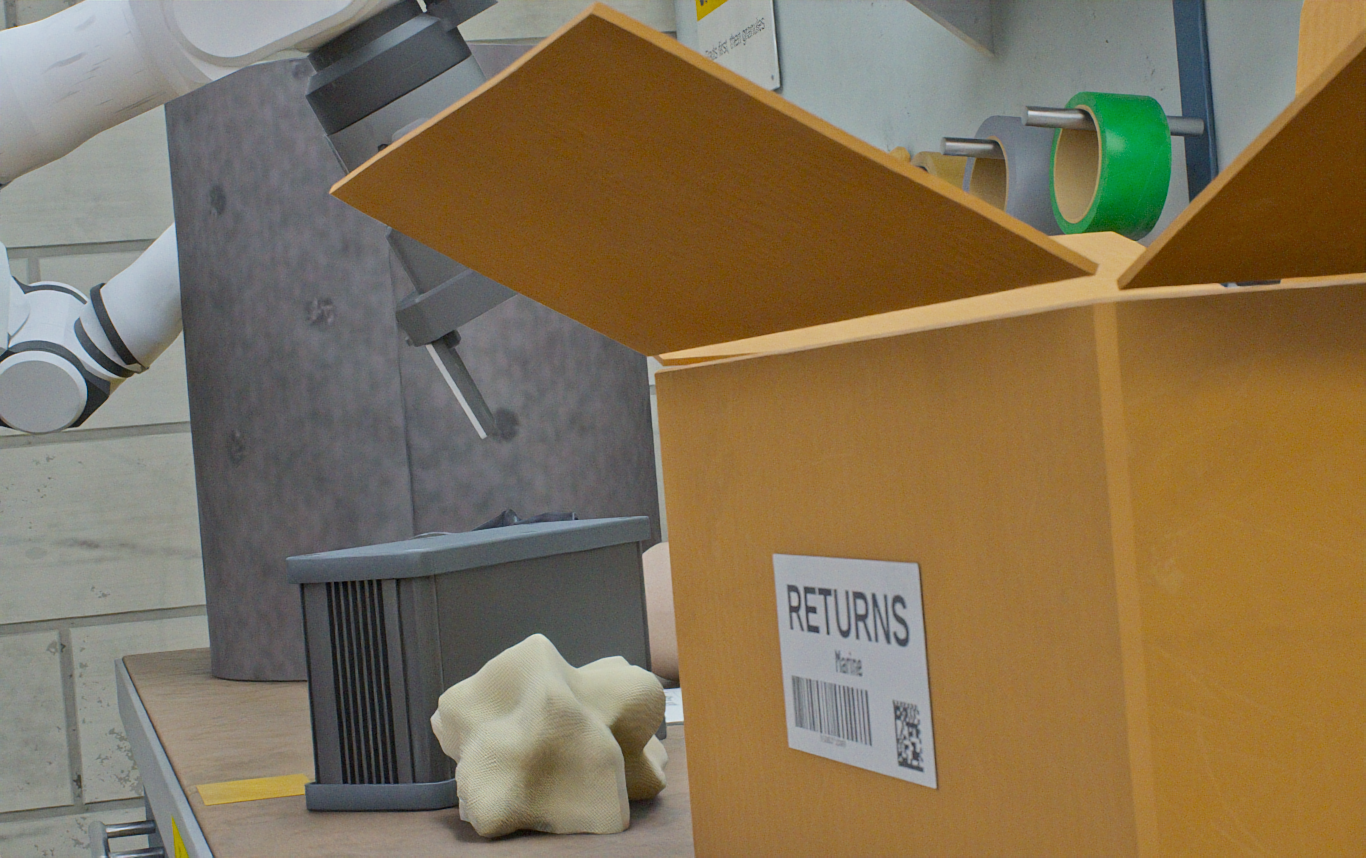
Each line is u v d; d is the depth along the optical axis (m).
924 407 0.567
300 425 1.599
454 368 1.345
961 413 0.548
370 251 1.582
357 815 0.989
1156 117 1.697
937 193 0.473
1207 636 0.487
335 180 1.585
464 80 1.303
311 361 1.594
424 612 0.989
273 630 1.618
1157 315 0.485
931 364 0.562
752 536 0.689
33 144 1.303
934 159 2.007
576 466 1.629
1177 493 0.485
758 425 0.677
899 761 0.597
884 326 0.807
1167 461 0.485
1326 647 0.494
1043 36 2.028
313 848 0.915
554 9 3.091
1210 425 0.488
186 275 1.676
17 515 2.925
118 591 2.951
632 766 0.934
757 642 0.693
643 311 0.703
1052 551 0.510
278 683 1.608
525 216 0.648
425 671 0.988
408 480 1.580
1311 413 0.494
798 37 2.652
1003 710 0.539
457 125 0.583
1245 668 0.489
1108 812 0.495
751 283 0.613
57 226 2.942
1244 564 0.489
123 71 1.293
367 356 1.583
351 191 0.717
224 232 1.628
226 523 1.646
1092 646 0.496
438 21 1.301
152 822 1.694
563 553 1.085
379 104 1.287
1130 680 0.484
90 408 2.047
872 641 0.608
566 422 1.626
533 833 0.907
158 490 2.964
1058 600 0.509
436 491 1.589
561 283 0.714
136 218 2.964
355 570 0.994
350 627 1.004
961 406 0.548
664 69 0.470
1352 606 0.496
